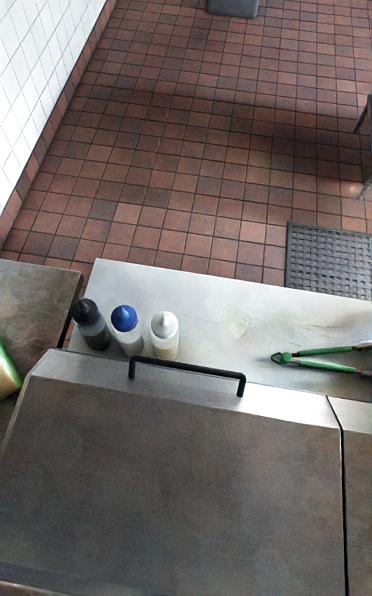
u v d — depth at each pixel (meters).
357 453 0.630
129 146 2.483
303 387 0.855
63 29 2.407
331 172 2.431
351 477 0.613
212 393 0.700
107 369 0.729
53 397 0.657
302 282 2.045
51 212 2.221
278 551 0.564
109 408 0.651
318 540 0.572
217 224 2.212
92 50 2.913
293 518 0.584
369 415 0.700
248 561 0.557
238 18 3.223
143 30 3.101
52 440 0.625
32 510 0.578
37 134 2.291
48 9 2.189
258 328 0.917
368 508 0.593
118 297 0.944
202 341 0.898
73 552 0.555
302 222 2.238
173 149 2.482
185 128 2.579
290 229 2.204
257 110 2.686
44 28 2.177
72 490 0.592
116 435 0.632
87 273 2.037
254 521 0.580
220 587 0.542
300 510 0.589
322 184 2.380
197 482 0.603
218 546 0.564
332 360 0.886
